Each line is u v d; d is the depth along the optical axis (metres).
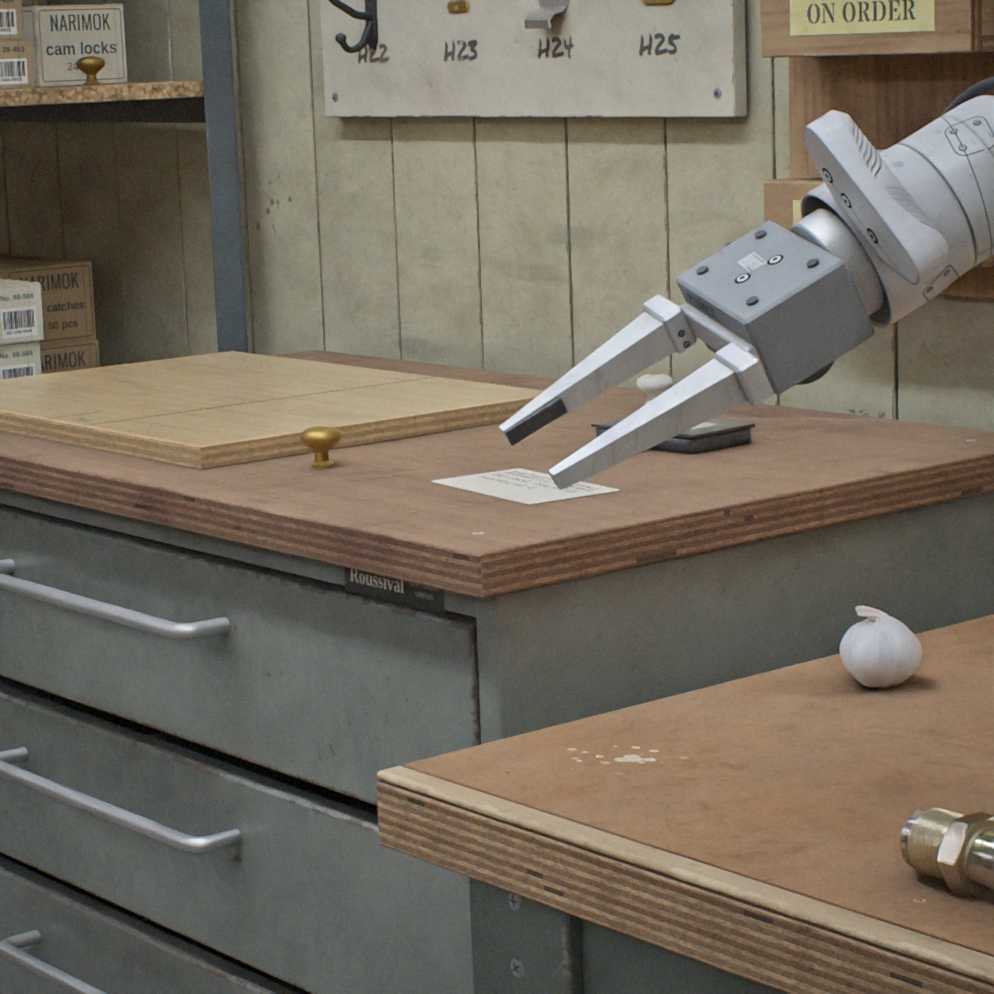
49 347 2.907
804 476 1.816
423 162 2.556
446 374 2.444
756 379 1.172
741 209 2.218
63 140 3.100
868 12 1.970
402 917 1.743
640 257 2.327
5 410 2.173
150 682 1.963
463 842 1.422
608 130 2.337
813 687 1.630
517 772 1.465
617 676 1.688
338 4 2.522
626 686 1.694
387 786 1.472
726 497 1.746
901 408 2.107
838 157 1.168
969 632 1.761
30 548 2.083
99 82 2.718
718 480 1.813
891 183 1.163
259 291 2.815
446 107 2.482
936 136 1.219
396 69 2.535
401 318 2.621
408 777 1.463
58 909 2.132
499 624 1.619
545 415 1.234
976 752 1.471
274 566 1.810
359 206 2.651
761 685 1.639
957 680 1.634
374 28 2.549
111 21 2.797
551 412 1.234
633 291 2.341
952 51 1.912
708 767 1.461
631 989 1.404
